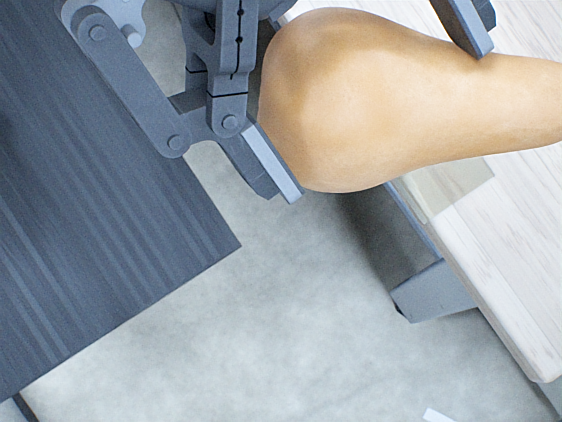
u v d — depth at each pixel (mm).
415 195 714
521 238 712
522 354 710
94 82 1625
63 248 1608
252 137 511
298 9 722
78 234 1610
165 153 499
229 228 1611
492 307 710
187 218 1612
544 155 715
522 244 712
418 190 714
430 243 1414
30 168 1615
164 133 495
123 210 1612
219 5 480
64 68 1627
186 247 1609
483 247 711
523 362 722
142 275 1607
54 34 1629
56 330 1601
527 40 720
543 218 713
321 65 529
